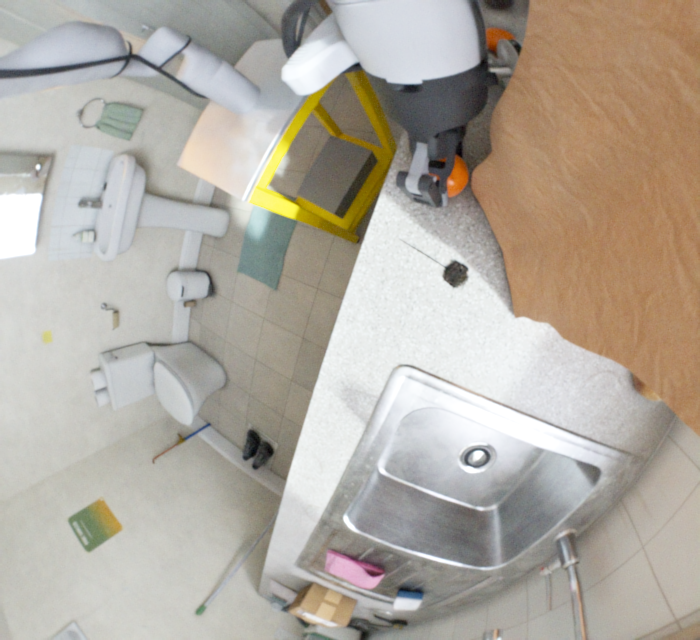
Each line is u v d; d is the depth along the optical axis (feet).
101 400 3.168
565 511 0.845
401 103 0.343
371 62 0.260
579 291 0.360
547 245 0.491
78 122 1.070
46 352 1.978
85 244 2.431
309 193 3.201
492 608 0.900
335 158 2.999
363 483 1.129
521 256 0.677
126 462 3.682
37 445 1.419
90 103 1.040
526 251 0.643
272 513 4.545
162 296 4.642
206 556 2.850
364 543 1.264
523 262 0.671
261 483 5.218
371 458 1.083
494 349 0.847
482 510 1.528
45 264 1.682
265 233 4.435
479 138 0.721
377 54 0.234
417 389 0.957
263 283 4.652
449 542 1.242
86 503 1.957
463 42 0.183
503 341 0.832
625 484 0.660
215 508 4.024
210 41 1.502
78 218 2.088
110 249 2.293
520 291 0.732
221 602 2.006
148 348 4.297
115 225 2.195
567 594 0.462
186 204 3.709
